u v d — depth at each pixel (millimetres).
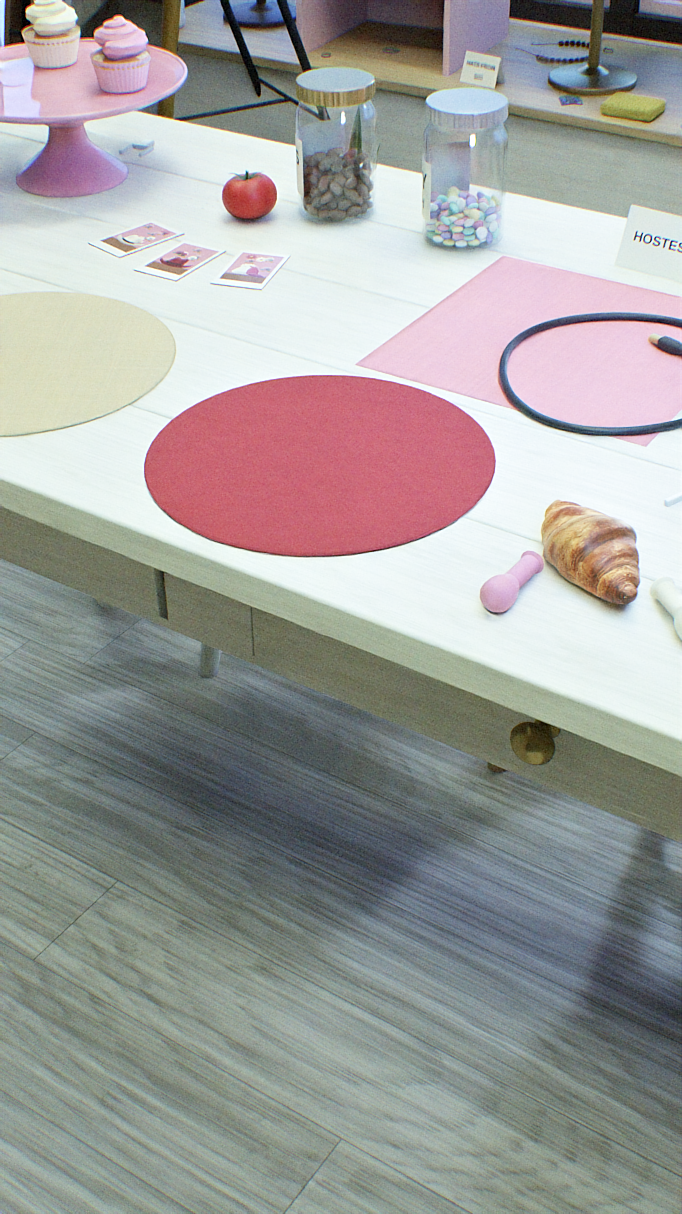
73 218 1661
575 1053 1672
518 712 1109
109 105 1630
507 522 1156
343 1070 1660
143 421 1294
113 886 1886
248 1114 1617
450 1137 1590
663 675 1004
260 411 1296
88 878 1898
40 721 2144
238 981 1762
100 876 1900
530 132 2885
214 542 1142
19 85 1692
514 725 1118
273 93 3177
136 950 1803
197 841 1946
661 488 1191
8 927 1836
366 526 1149
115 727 2130
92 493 1202
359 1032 1700
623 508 1169
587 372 1348
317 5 3128
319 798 2006
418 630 1049
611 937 1804
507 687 1018
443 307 1460
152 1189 1548
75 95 1660
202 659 2204
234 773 2048
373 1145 1584
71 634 2306
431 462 1223
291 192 1709
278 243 1594
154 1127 1607
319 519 1158
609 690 993
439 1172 1557
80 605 2366
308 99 1557
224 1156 1577
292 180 1739
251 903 1859
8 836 1961
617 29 3196
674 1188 1537
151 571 1272
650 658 1019
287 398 1314
